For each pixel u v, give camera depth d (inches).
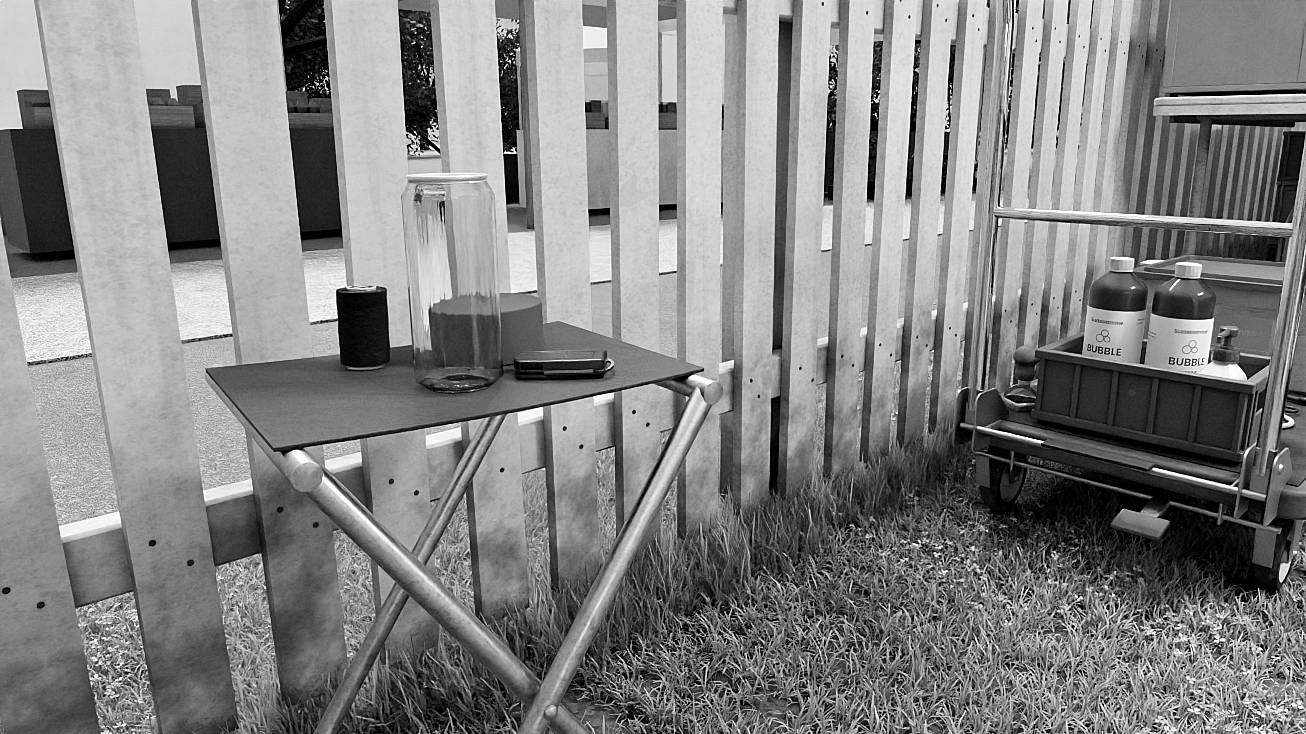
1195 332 51.79
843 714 38.38
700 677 42.46
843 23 54.74
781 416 57.62
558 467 44.80
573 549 46.45
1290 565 50.75
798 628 45.47
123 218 29.83
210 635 34.26
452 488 34.80
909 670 42.90
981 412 55.09
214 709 34.86
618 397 47.18
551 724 27.32
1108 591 48.49
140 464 31.51
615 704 40.45
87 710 31.67
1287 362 42.93
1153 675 41.51
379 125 35.38
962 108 65.18
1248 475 45.28
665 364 28.69
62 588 30.46
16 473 28.96
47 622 30.32
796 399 57.43
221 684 34.88
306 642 37.07
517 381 27.22
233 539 34.97
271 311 33.75
